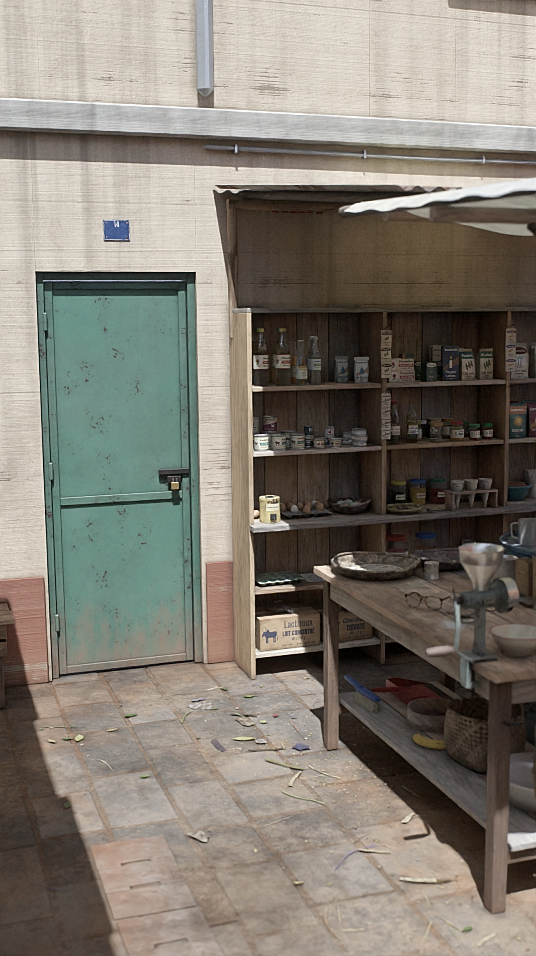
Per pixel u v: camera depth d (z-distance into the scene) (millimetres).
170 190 5260
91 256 5182
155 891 3378
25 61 4962
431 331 5781
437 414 5861
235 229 5298
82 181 5120
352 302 5647
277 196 4828
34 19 4949
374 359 5482
